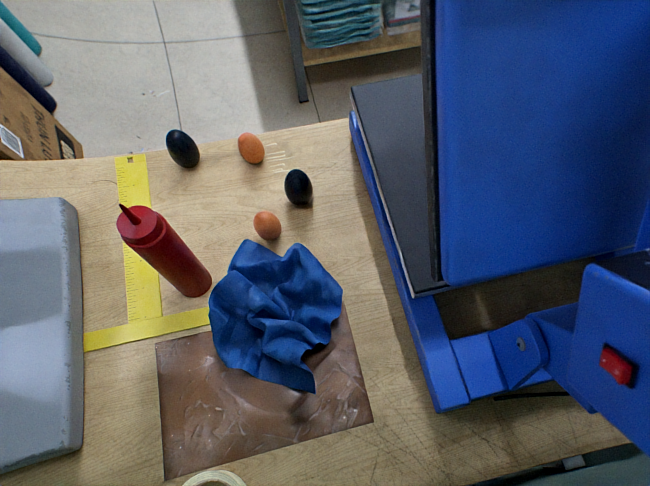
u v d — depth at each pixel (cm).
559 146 34.5
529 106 32.4
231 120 175.0
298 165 72.3
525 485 55.4
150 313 61.7
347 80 184.5
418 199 57.8
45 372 54.3
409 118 62.8
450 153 33.1
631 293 27.3
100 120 172.3
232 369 59.3
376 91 64.5
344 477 54.6
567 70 31.8
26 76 163.0
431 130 34.7
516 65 30.8
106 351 59.9
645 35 32.1
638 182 37.9
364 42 167.2
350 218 68.8
